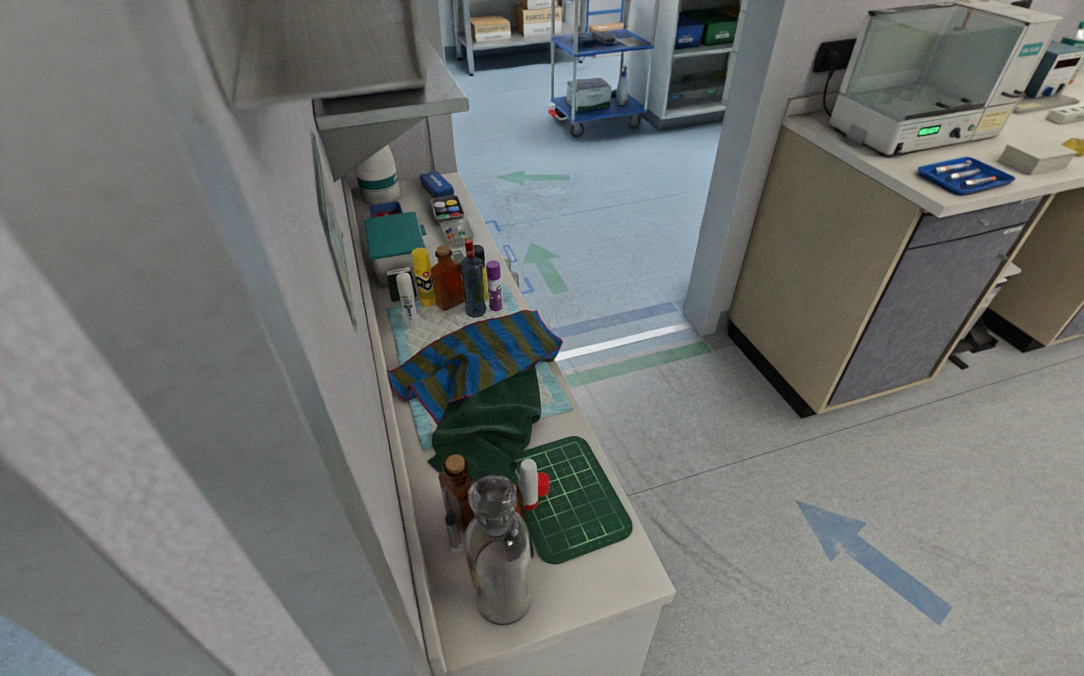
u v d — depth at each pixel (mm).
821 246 1765
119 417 212
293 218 365
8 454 207
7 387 191
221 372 211
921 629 1511
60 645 284
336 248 627
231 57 260
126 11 138
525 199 3262
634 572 708
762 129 1797
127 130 153
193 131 173
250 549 283
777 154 1858
